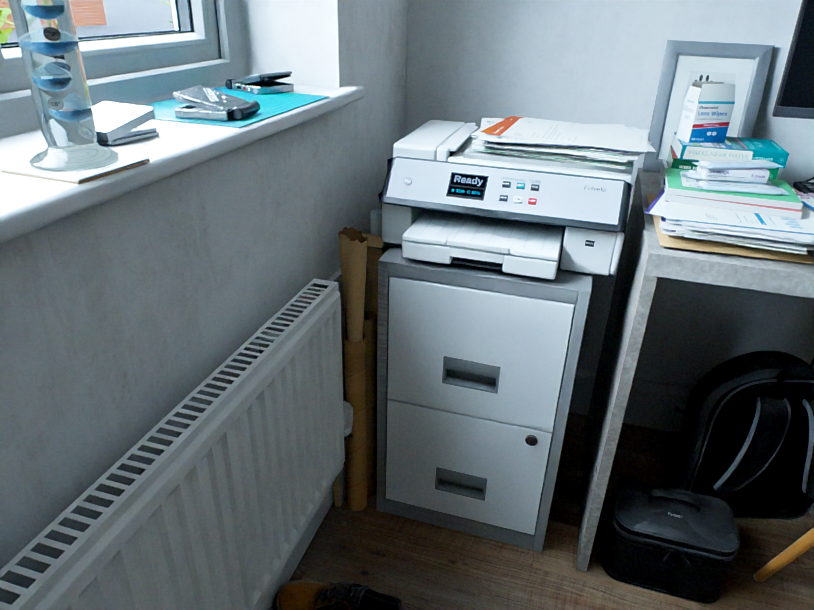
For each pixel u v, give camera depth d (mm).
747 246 980
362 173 1369
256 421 884
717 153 1228
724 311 1591
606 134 1207
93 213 632
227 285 903
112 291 676
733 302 1574
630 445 1721
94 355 666
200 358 865
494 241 1109
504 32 1450
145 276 725
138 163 638
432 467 1363
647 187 1320
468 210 1115
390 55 1420
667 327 1655
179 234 774
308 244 1153
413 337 1223
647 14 1350
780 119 1364
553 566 1349
